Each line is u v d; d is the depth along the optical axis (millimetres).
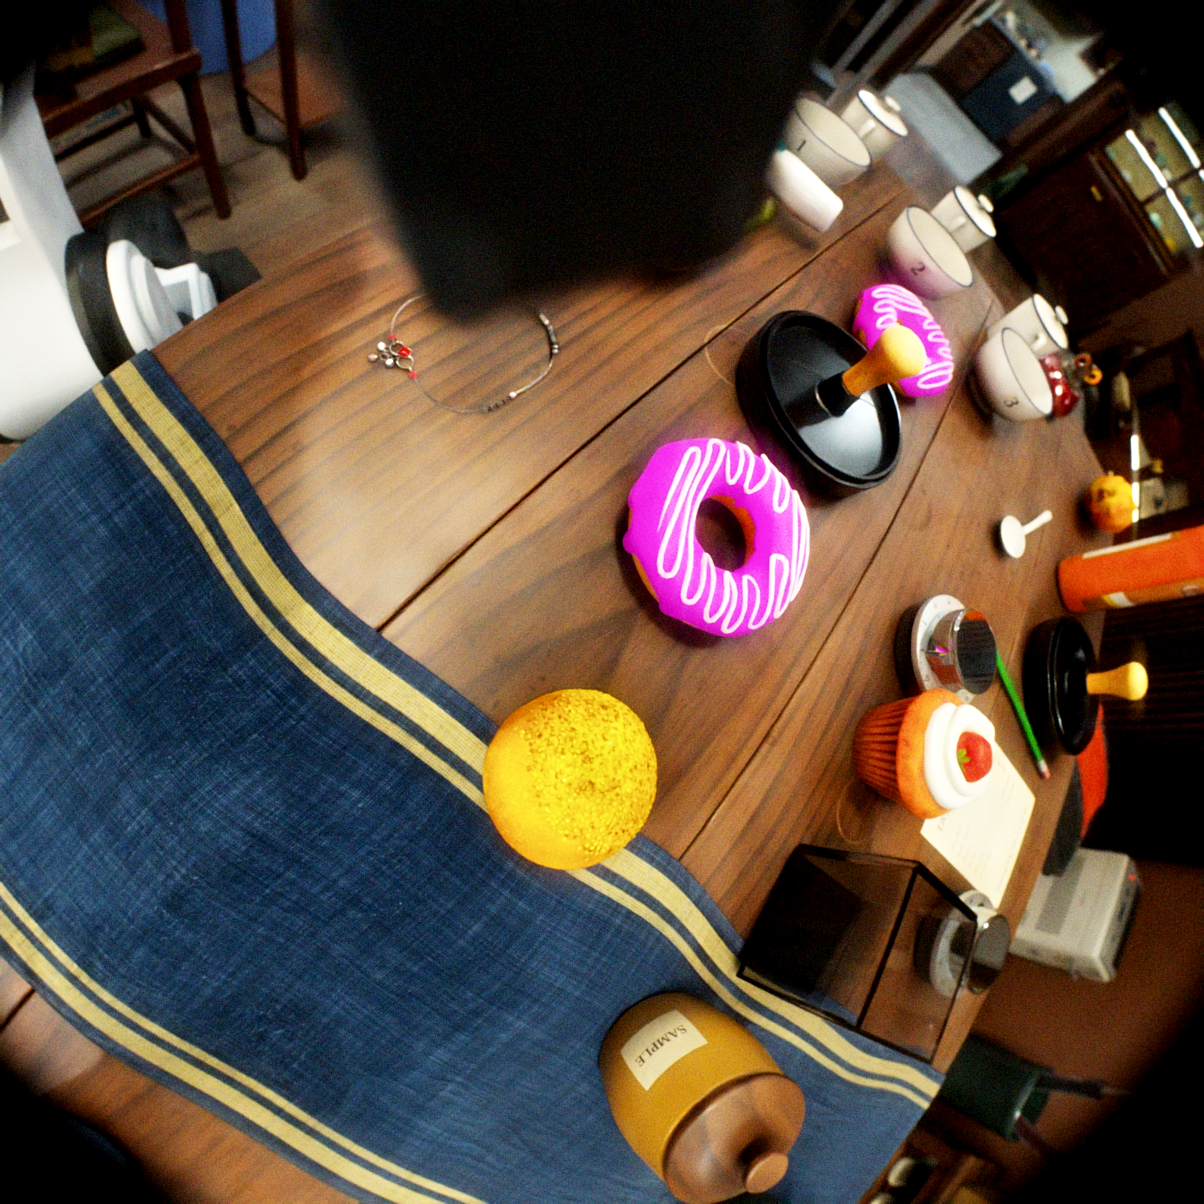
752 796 249
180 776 165
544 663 226
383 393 224
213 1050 141
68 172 776
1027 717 357
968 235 409
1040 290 2514
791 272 351
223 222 908
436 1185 153
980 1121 721
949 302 449
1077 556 407
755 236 346
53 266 223
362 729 194
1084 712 366
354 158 1052
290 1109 144
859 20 1997
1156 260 1823
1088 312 2331
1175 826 856
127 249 279
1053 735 335
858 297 359
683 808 235
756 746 256
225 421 197
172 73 534
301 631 192
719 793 243
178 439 187
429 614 213
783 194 331
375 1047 165
